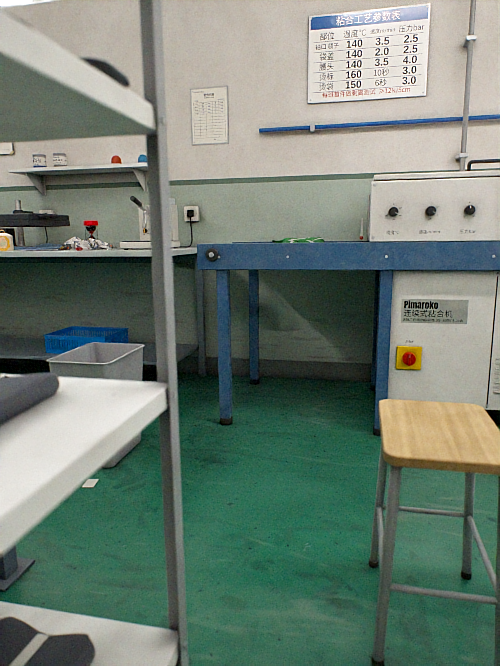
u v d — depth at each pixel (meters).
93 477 1.829
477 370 2.057
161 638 0.912
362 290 2.897
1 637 0.859
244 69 2.810
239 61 2.807
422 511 1.254
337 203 2.837
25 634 0.871
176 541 0.863
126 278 3.202
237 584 1.257
